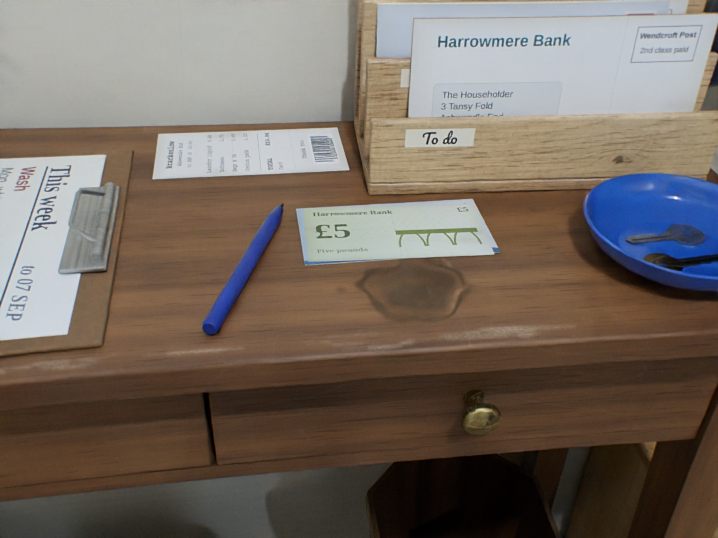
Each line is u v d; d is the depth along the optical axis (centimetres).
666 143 56.1
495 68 54.9
